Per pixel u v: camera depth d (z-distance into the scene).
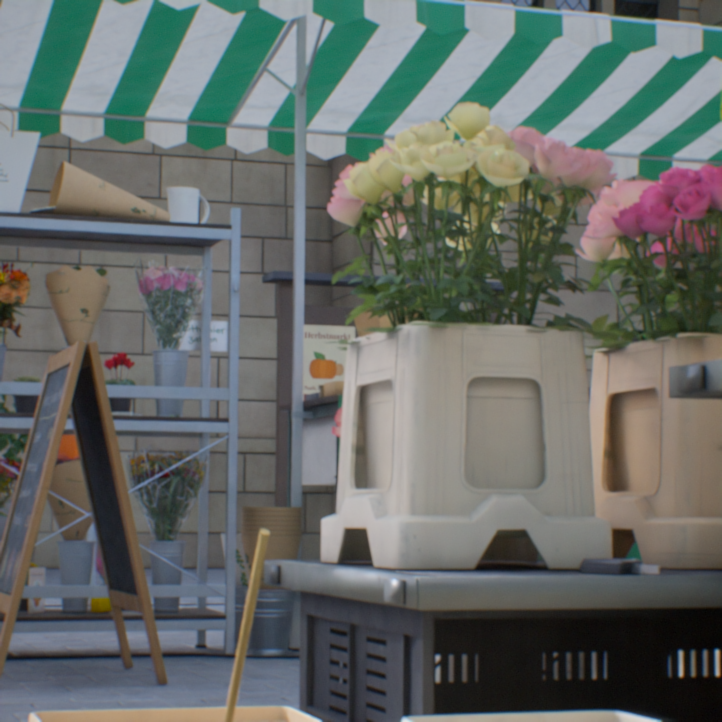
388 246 2.114
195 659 5.873
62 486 5.952
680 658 2.722
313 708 2.025
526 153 1.907
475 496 1.879
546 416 1.914
